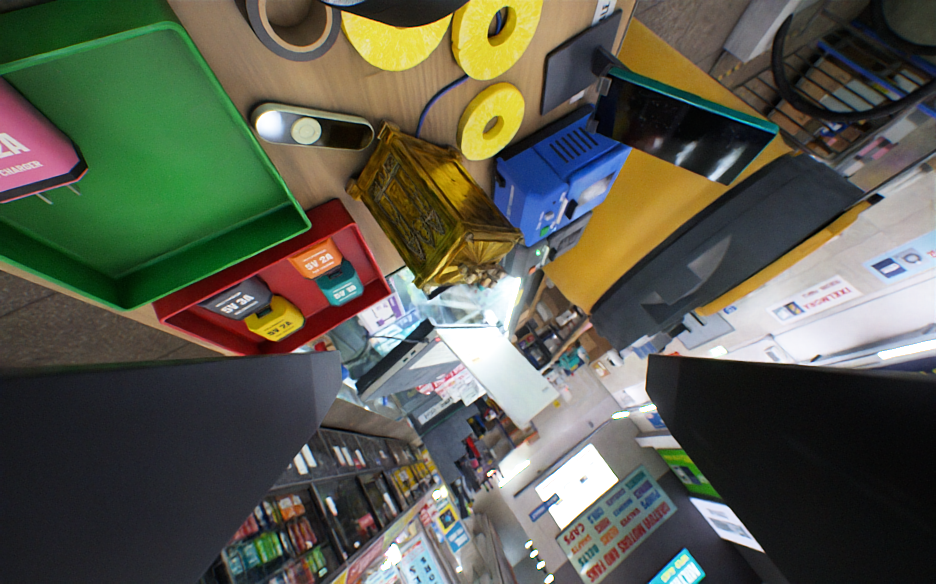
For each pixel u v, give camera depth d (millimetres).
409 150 315
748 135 335
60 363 1508
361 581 3475
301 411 81
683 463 11654
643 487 12482
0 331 1277
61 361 1503
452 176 344
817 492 53
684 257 1173
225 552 1852
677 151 386
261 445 70
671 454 12006
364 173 335
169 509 54
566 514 12159
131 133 225
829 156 4581
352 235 406
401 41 263
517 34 316
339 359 98
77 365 52
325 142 292
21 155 184
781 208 1112
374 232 431
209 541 61
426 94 324
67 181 201
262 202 310
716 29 2415
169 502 54
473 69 316
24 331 1322
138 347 1666
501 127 403
